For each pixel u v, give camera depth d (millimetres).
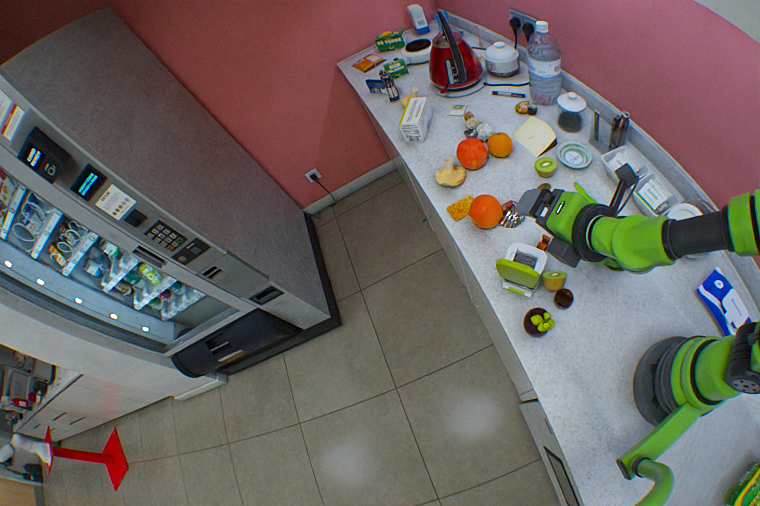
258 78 1323
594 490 392
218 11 969
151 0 778
